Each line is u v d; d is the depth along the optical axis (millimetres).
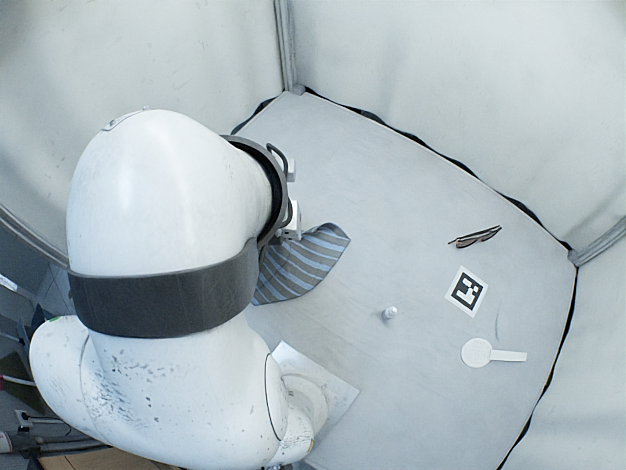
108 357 66
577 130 357
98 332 62
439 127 647
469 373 481
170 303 67
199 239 75
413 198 656
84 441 649
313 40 644
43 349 80
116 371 66
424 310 547
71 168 376
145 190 68
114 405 71
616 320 274
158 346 67
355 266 592
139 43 350
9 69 121
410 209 644
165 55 416
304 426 240
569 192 478
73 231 65
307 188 672
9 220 231
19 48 116
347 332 536
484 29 354
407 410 461
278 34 647
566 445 200
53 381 71
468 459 386
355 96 748
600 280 411
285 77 772
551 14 200
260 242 188
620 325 247
